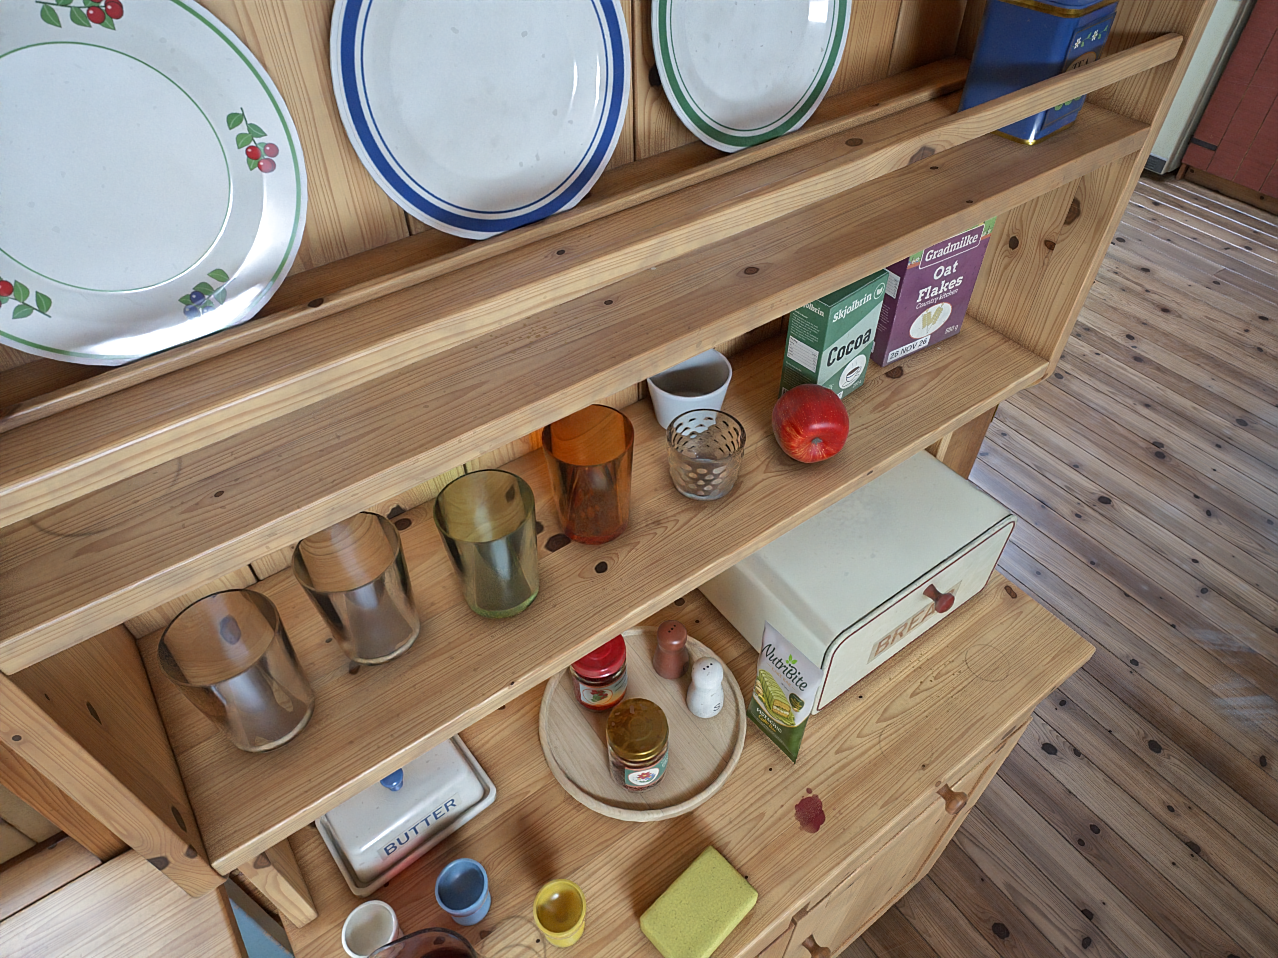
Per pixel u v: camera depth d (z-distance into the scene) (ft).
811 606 2.851
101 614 1.183
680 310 1.646
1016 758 5.919
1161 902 5.246
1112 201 2.404
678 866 2.737
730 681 3.085
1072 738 6.020
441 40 1.612
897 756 2.995
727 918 2.535
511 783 2.938
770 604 2.971
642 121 2.053
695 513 2.339
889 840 3.368
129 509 1.286
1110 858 5.435
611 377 1.532
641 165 2.090
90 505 1.293
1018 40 2.041
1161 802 5.689
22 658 1.149
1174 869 5.384
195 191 1.483
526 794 2.910
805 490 2.397
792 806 2.872
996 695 3.162
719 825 2.829
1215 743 5.983
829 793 2.903
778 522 2.313
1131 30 2.174
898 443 2.531
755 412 2.637
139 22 1.317
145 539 1.243
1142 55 2.009
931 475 3.275
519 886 2.698
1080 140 2.168
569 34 1.750
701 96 1.980
